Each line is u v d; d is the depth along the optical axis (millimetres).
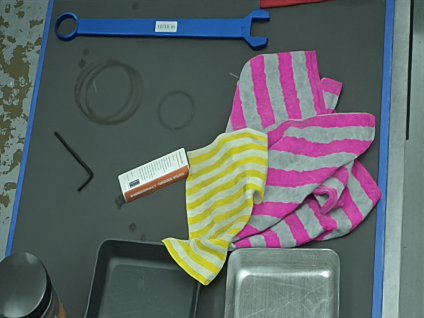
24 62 2716
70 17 1640
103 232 1509
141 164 1540
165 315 1451
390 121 1558
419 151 2501
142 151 1548
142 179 1502
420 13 2633
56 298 1416
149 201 1518
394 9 1602
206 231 1479
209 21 1600
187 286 1462
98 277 1460
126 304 1463
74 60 1616
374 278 1443
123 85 1591
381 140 1514
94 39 1626
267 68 1555
